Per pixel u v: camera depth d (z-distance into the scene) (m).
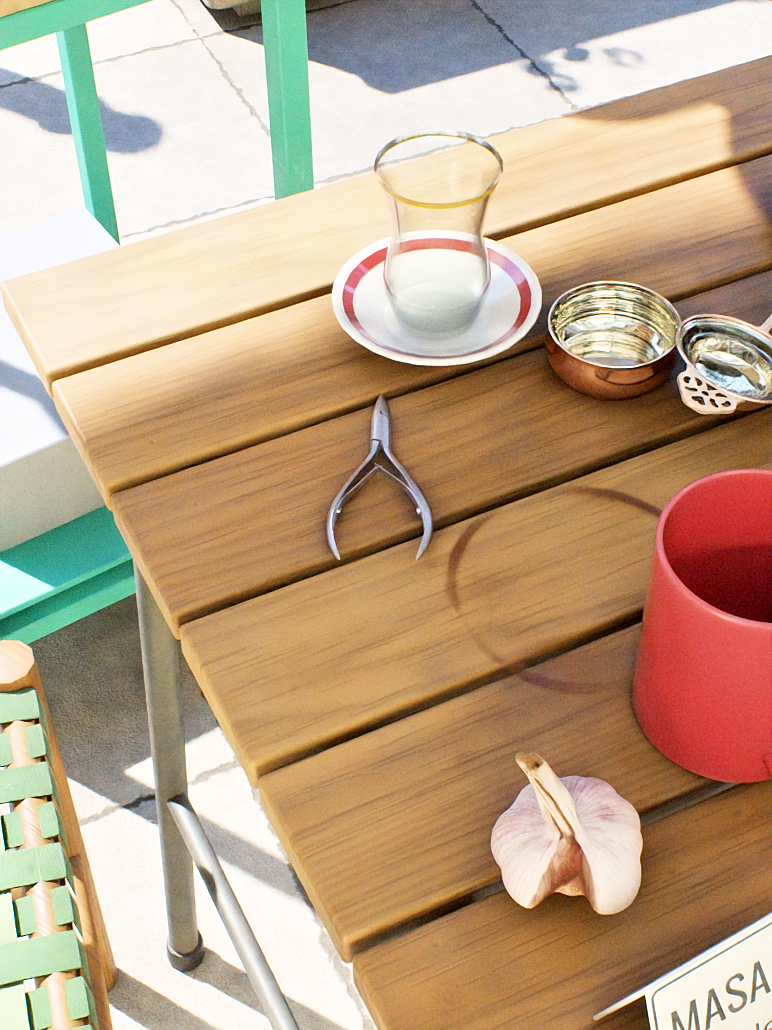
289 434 0.806
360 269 0.867
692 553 0.673
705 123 0.984
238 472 0.788
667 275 0.887
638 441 0.800
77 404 0.822
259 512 0.770
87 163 1.730
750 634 0.597
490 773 0.669
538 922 0.623
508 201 0.933
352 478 0.773
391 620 0.725
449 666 0.707
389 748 0.678
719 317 0.827
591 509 0.769
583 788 0.618
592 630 0.722
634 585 0.737
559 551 0.751
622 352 0.841
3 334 1.555
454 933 0.620
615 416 0.812
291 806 0.659
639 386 0.807
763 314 0.863
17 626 1.466
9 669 1.061
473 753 0.676
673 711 0.649
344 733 0.688
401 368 0.838
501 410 0.815
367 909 0.627
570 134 0.978
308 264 0.896
